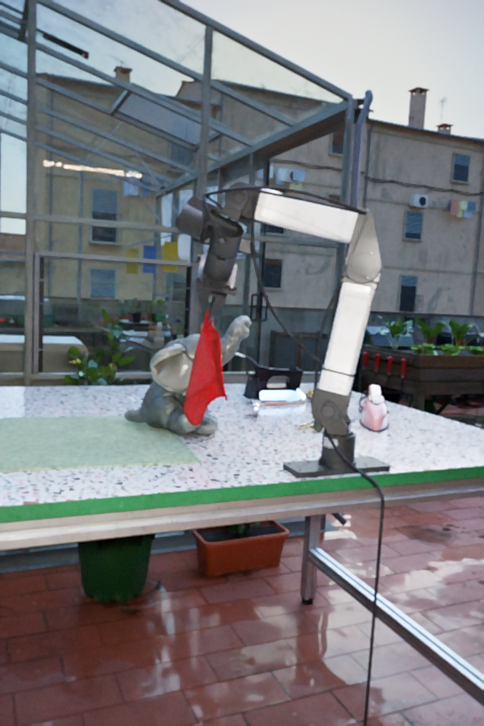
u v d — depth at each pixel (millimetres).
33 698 1724
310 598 2339
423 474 1167
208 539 2561
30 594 2300
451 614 2315
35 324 2414
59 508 898
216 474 1069
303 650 2028
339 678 1888
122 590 2256
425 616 2290
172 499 967
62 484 972
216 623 2166
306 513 1084
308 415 1650
